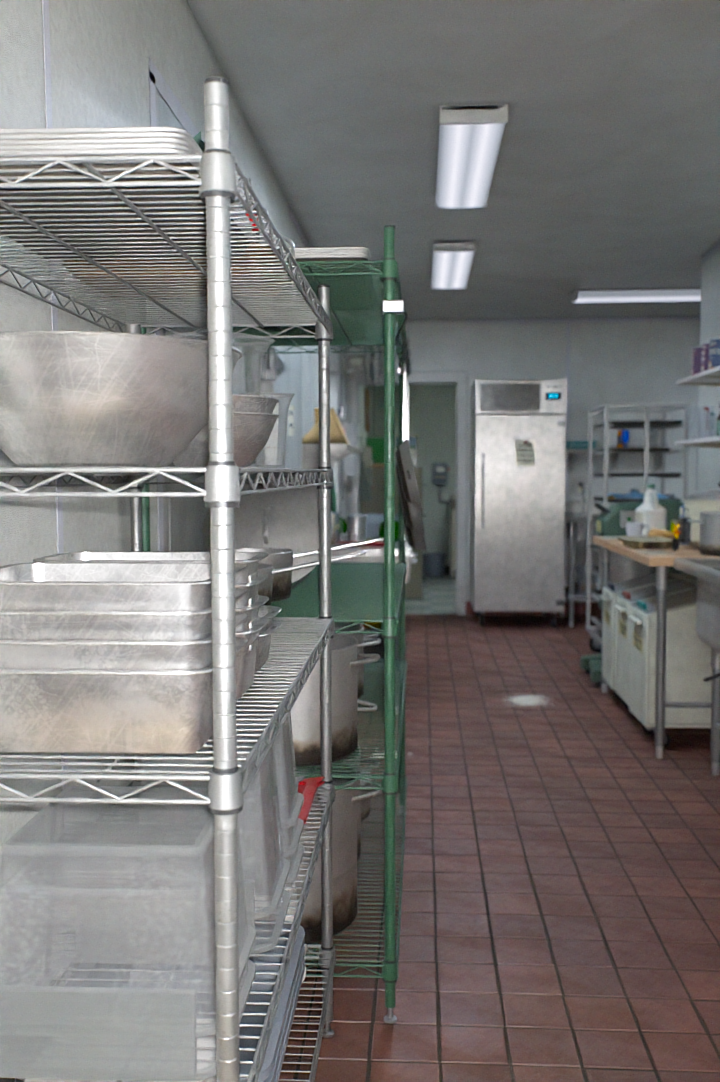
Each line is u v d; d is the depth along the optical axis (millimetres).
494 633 8205
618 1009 2483
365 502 10389
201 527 3140
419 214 5386
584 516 8512
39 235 1427
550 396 8262
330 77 3524
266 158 4424
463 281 6932
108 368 1181
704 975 2650
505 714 5470
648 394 9019
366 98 3721
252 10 3018
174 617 1177
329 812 2211
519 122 3983
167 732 1195
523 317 8990
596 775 4374
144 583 1161
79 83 2031
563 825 3758
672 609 5049
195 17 3065
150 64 2550
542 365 9053
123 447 1253
